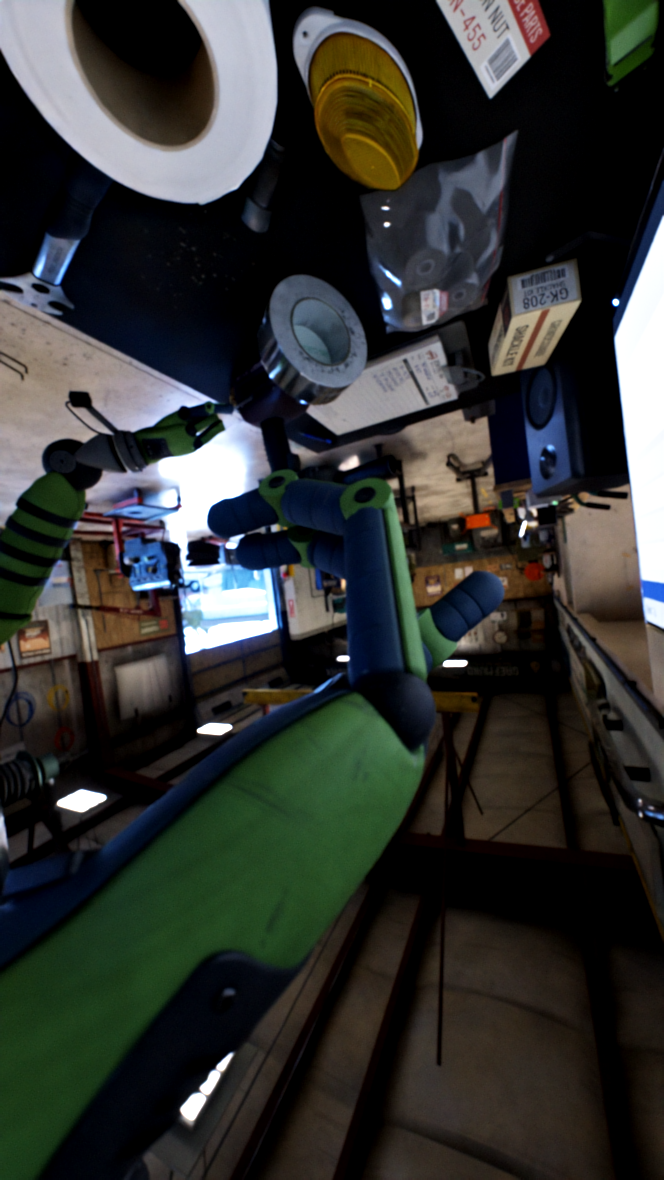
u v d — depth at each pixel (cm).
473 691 1086.7
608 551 503.2
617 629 451.7
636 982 305.6
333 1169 241.0
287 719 6.6
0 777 468.2
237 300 47.8
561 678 990.5
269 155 30.8
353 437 97.6
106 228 36.9
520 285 49.2
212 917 5.1
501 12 25.7
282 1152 250.5
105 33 24.5
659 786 212.8
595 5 26.0
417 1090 265.1
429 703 7.3
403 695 7.1
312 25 24.9
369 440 386.4
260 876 5.3
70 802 478.7
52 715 654.2
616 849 438.3
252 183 33.0
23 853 537.7
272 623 1234.0
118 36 24.7
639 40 26.0
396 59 26.7
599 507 202.0
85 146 26.0
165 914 5.0
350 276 46.3
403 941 384.9
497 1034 283.8
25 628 618.8
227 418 301.6
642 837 247.9
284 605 1276.1
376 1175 233.1
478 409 105.5
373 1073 271.0
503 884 387.5
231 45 22.1
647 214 35.2
